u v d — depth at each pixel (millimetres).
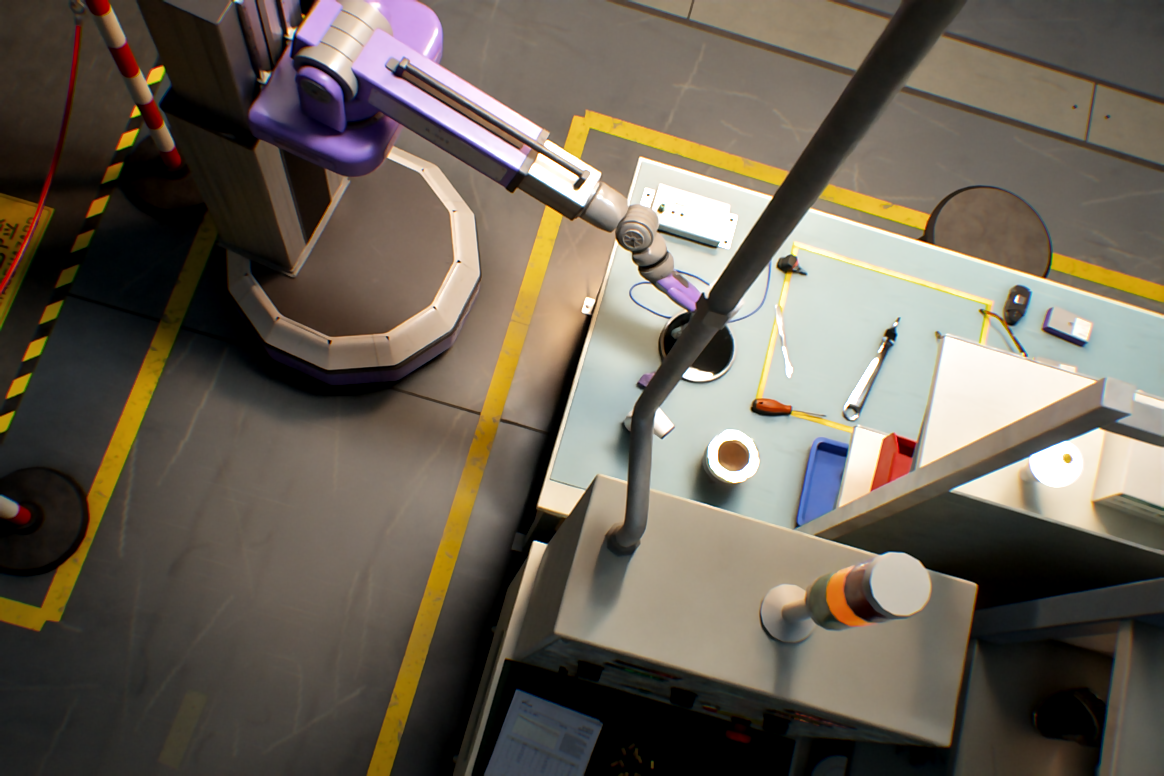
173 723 2748
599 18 3379
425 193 2903
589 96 3309
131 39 3190
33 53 3147
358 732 2789
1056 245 3353
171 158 2978
